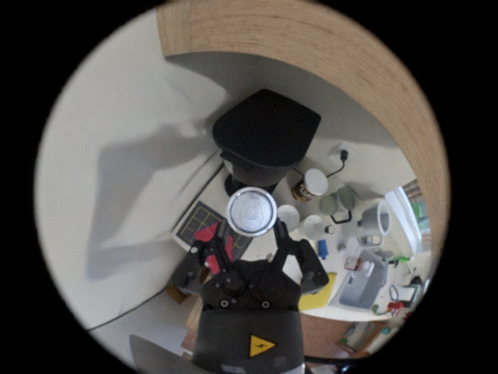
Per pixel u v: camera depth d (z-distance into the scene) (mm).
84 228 109
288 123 237
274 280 81
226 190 501
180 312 691
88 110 50
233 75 255
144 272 418
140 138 175
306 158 516
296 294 73
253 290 82
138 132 163
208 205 518
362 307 363
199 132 322
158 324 411
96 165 111
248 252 468
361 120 233
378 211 295
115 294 224
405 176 196
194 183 473
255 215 152
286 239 126
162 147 240
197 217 497
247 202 158
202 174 489
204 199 525
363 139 275
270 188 512
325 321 938
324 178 434
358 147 313
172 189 365
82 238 103
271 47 51
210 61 168
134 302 393
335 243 486
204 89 224
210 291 81
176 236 469
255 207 154
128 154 168
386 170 268
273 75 293
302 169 591
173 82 151
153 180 270
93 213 130
